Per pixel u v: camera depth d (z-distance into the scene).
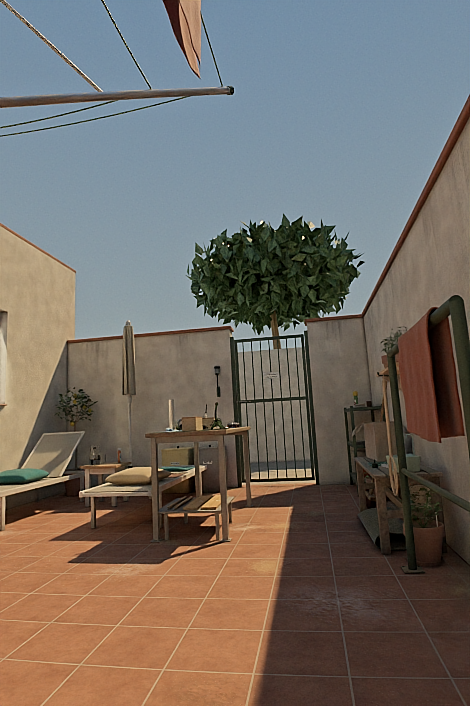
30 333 5.266
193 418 3.164
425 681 1.261
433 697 1.183
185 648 1.546
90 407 5.887
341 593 1.965
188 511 3.048
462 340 1.267
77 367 6.009
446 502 2.555
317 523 3.323
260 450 8.529
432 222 2.413
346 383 5.354
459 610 1.708
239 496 4.737
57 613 1.892
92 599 2.040
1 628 1.756
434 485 1.676
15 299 5.030
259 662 1.429
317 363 5.452
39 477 4.288
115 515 4.026
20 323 5.089
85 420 5.871
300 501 4.255
